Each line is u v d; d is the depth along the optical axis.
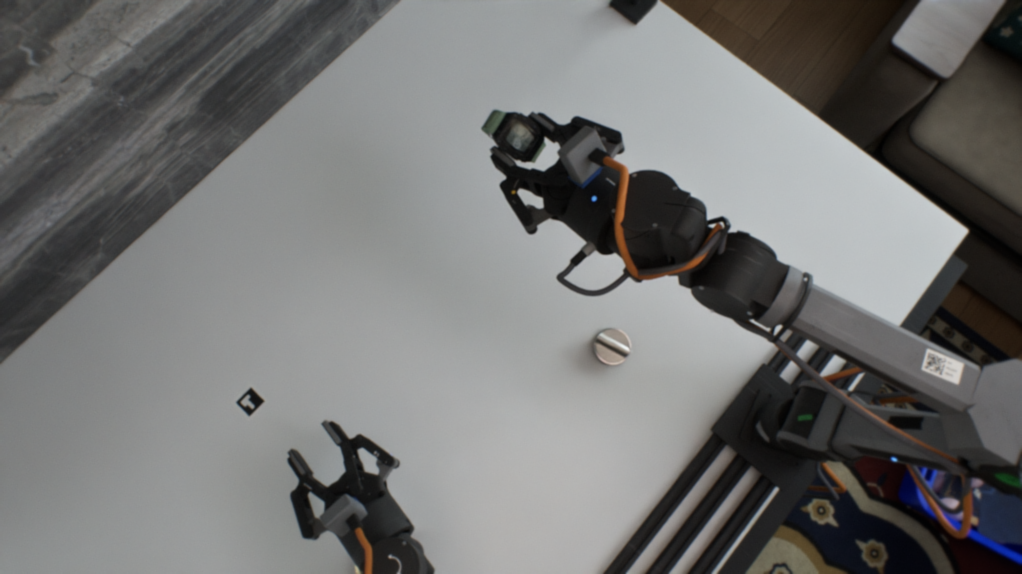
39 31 0.678
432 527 0.923
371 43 1.123
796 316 0.540
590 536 0.924
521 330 0.999
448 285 1.015
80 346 0.979
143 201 0.979
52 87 0.734
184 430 0.950
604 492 0.940
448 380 0.977
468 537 0.921
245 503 0.926
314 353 0.983
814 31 2.166
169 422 0.953
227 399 0.963
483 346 0.991
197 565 0.904
